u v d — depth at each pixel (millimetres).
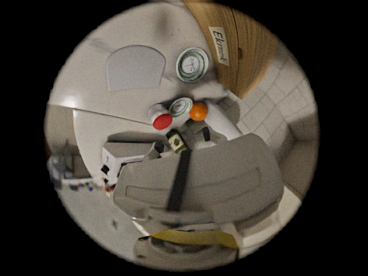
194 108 260
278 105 184
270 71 105
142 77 115
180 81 175
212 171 54
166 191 55
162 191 56
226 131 258
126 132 216
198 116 265
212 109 288
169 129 368
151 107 196
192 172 60
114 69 65
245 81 114
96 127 121
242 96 173
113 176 264
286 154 153
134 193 59
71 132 332
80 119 70
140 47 58
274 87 146
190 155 72
